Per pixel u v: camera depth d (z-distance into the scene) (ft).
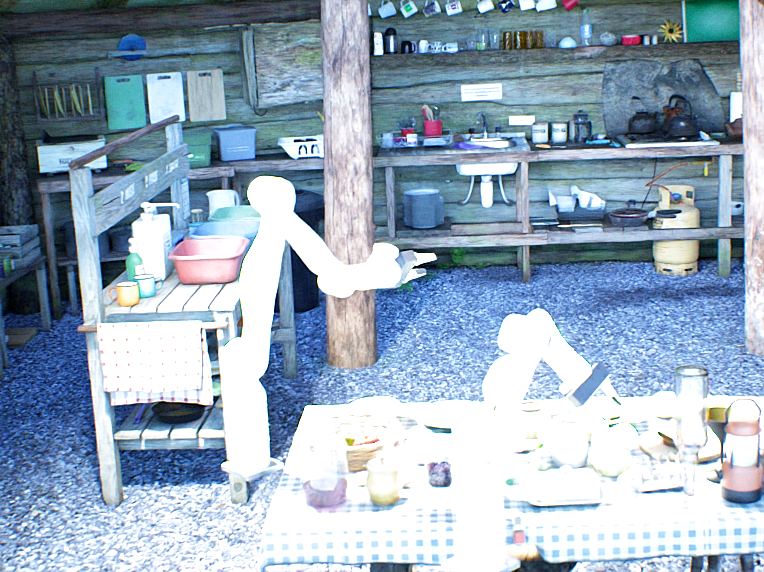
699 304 24.288
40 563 14.110
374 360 21.261
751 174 20.188
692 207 26.674
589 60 27.380
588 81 27.494
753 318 20.746
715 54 27.212
